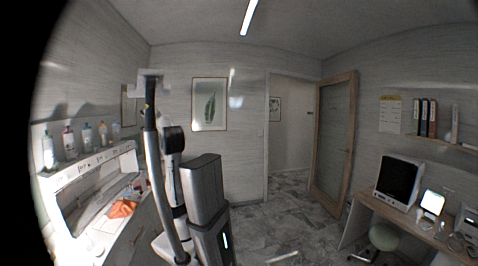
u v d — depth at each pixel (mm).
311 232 1686
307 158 4085
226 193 2160
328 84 2060
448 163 622
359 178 1757
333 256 1261
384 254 1089
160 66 1477
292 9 1083
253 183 2296
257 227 1786
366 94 1581
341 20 1119
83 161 313
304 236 1622
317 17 1161
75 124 310
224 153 2050
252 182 2287
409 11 561
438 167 730
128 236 421
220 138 1993
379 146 1452
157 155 376
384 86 1304
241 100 2007
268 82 2084
